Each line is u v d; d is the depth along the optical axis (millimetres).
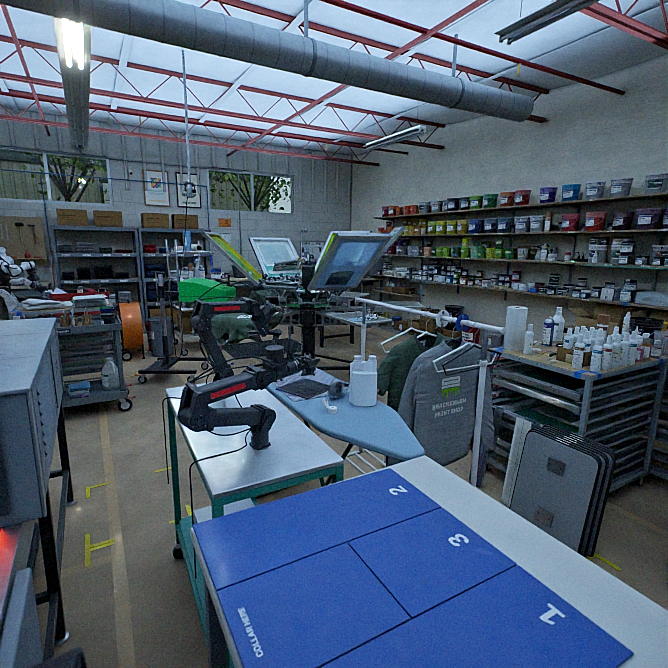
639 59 4401
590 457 2143
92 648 1702
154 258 7717
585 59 4368
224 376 1857
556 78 4900
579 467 2184
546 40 3970
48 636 1495
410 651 722
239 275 8160
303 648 722
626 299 4470
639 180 4599
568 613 810
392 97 5457
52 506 2590
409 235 7294
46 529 1619
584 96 5010
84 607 1887
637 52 4234
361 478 1249
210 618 1037
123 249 7314
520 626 778
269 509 1091
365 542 980
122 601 1916
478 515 1100
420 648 728
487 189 6292
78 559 2165
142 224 7299
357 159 9138
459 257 6426
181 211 7795
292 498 1141
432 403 2054
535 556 961
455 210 6517
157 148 7422
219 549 945
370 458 3179
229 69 4666
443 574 893
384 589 849
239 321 3695
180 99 5613
